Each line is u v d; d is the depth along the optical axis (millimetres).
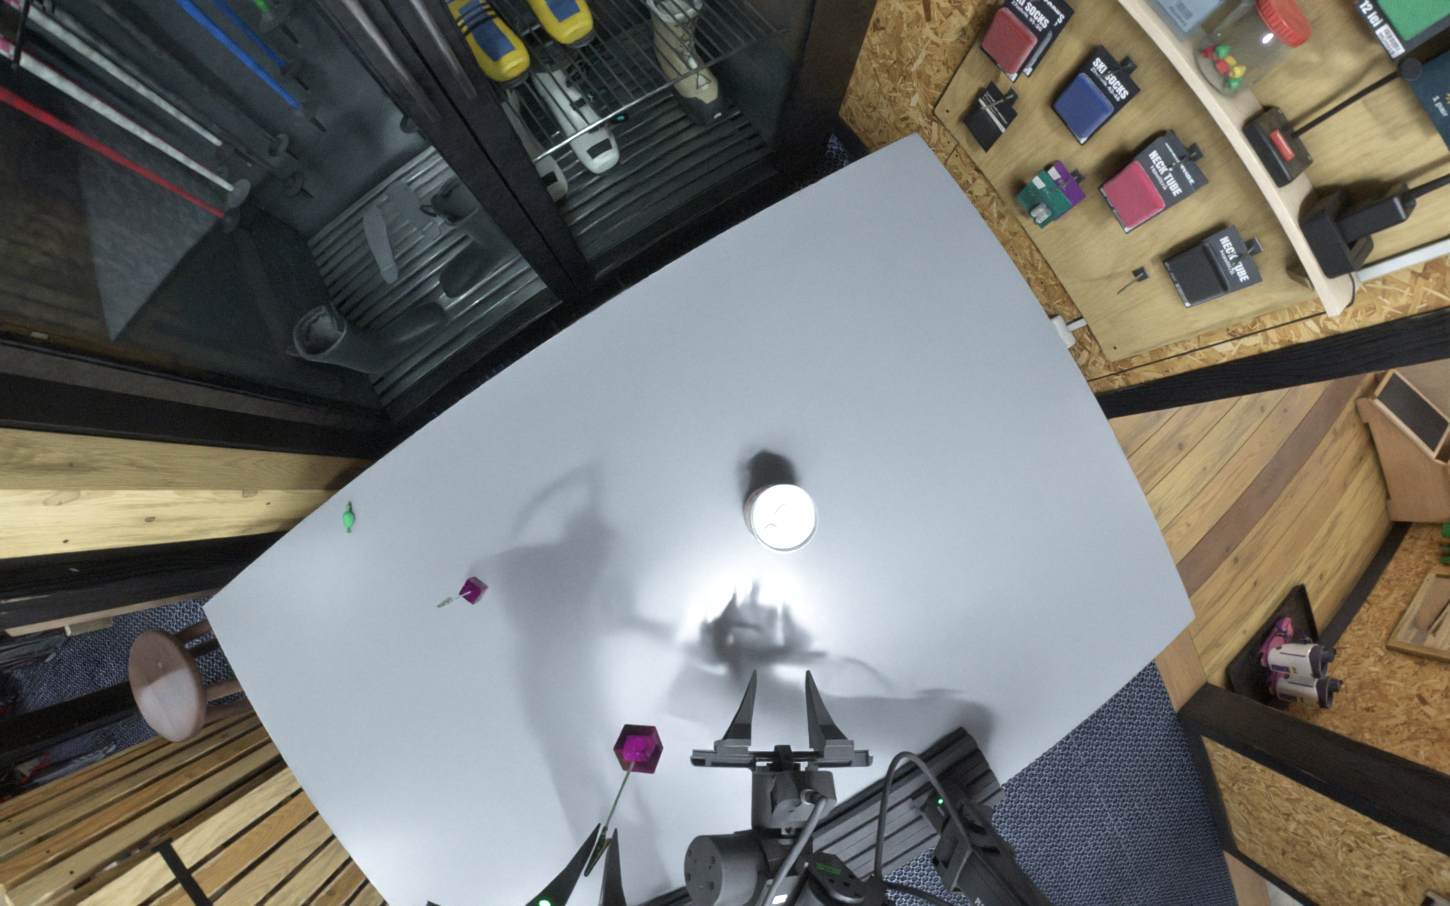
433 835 660
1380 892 651
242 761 939
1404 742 856
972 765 625
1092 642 670
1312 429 1457
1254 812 1161
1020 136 891
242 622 670
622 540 676
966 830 501
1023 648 670
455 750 665
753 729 667
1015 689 668
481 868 658
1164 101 581
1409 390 1305
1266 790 1075
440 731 666
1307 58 356
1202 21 448
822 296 687
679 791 664
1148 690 1428
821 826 645
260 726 1114
